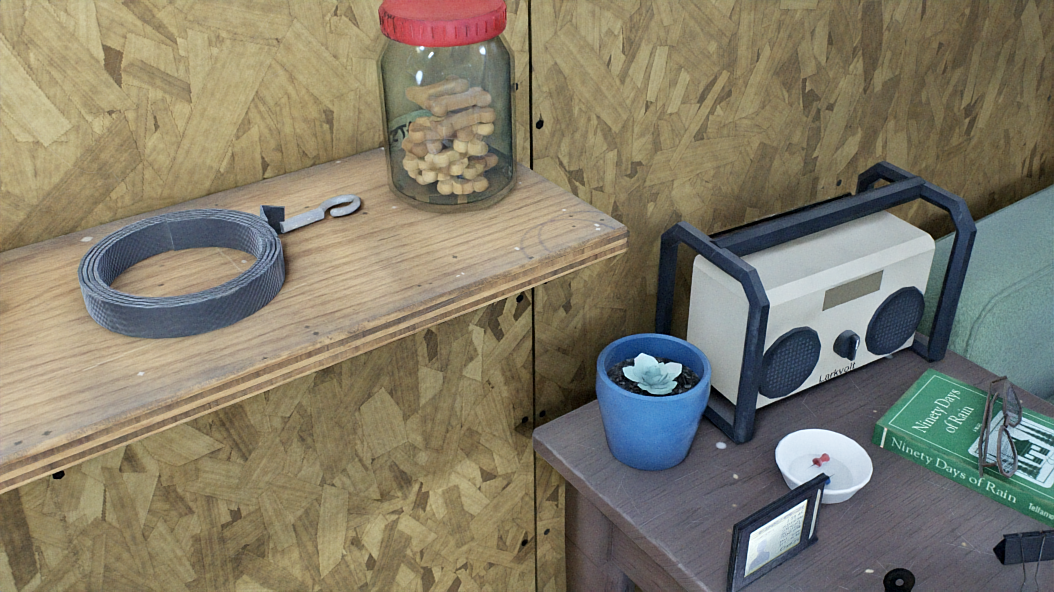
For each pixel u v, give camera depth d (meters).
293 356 0.514
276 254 0.555
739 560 0.738
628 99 0.853
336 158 0.710
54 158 0.597
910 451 0.878
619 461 0.884
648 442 0.843
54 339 0.523
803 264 0.889
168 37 0.605
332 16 0.661
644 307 0.991
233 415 0.755
